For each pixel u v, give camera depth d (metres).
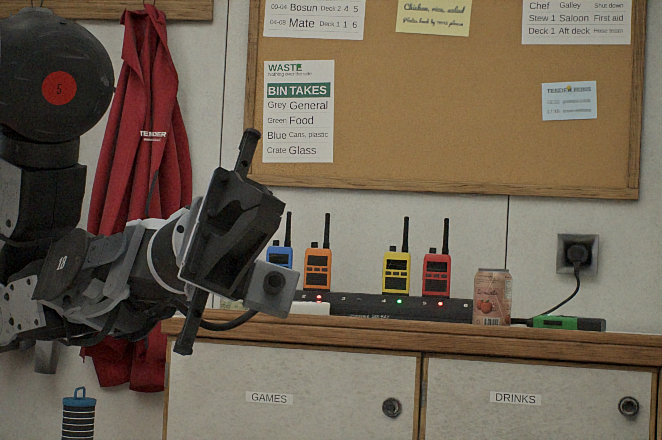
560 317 2.116
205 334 2.168
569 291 2.419
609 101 2.405
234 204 0.854
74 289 1.024
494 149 2.447
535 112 2.433
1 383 2.650
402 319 2.316
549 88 2.427
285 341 2.141
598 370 2.042
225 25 2.576
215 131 2.573
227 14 2.580
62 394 2.621
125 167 2.480
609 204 2.409
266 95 2.542
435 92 2.474
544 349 2.051
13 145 1.057
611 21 2.409
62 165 1.069
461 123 2.462
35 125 1.027
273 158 2.534
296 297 2.372
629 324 2.394
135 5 2.596
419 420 2.118
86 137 2.630
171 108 2.531
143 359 2.515
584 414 2.045
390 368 2.111
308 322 2.132
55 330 1.050
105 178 2.499
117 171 2.485
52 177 1.067
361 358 2.122
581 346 2.039
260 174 2.540
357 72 2.507
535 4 2.439
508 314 2.115
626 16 2.404
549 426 2.055
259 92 2.547
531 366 2.064
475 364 2.083
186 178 2.567
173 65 2.527
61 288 0.989
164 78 2.540
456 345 2.080
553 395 2.056
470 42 2.463
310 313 2.206
